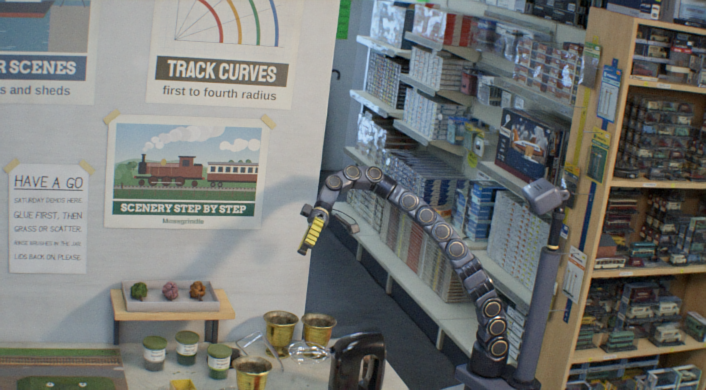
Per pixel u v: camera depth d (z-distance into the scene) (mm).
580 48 3478
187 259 2341
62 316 2268
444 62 4721
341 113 7345
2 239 2153
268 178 2349
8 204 2133
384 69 5504
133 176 2223
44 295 2234
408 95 5138
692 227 3306
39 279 2217
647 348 3372
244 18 2198
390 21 5381
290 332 2368
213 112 2247
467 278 2200
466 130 4463
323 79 2318
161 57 2158
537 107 4192
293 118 2323
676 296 3564
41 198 2157
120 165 2203
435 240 2226
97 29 2082
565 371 3221
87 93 2121
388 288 4966
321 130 2359
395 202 2234
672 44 3044
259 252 2404
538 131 3751
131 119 2178
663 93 3334
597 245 3089
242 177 2323
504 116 4017
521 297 3733
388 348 4346
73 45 2073
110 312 2311
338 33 7127
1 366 2048
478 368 2273
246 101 2265
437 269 4623
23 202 2143
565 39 3960
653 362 3629
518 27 4319
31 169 2126
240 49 2219
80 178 2177
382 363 2125
